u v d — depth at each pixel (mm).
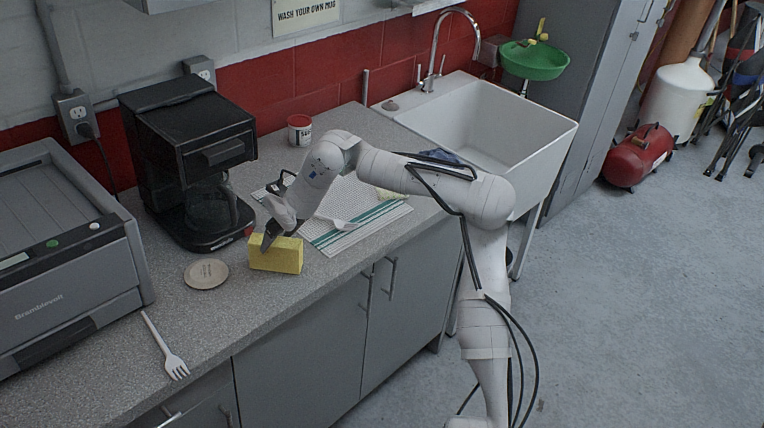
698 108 3480
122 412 1022
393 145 1814
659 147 3333
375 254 1420
